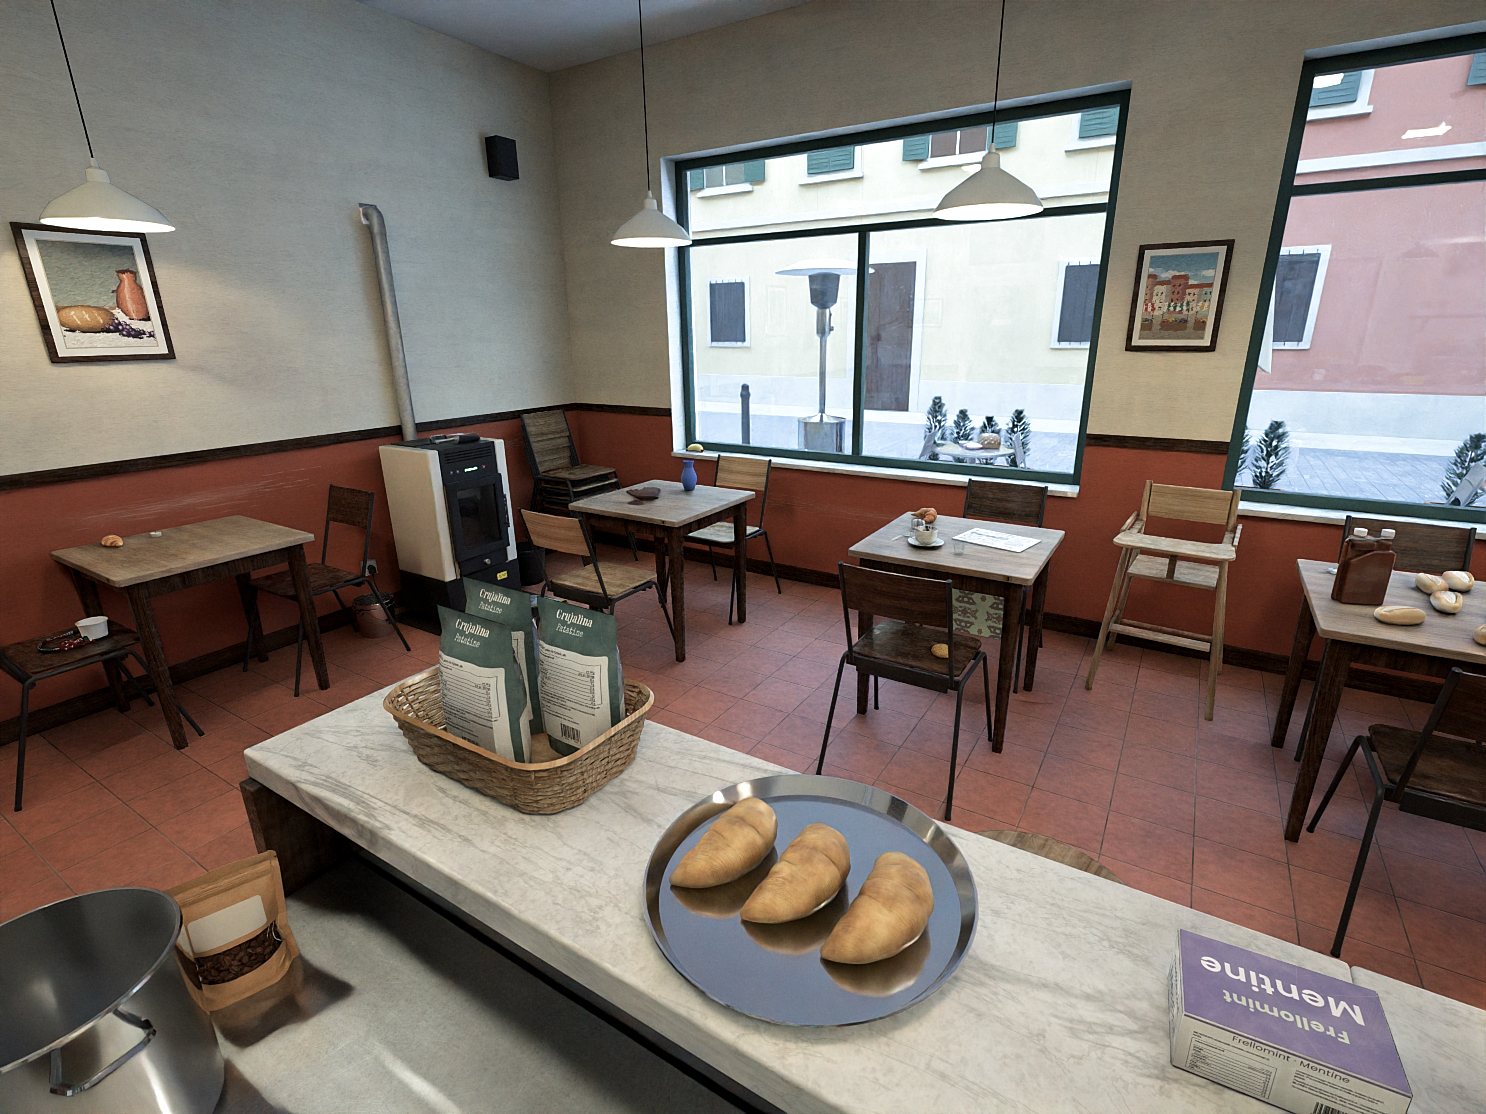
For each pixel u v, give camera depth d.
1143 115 3.080
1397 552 2.785
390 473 3.920
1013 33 3.250
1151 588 3.557
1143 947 0.590
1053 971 0.569
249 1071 0.701
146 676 3.276
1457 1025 0.522
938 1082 0.487
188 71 3.084
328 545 3.900
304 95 3.475
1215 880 2.124
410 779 0.823
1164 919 0.618
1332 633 2.033
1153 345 3.265
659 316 4.693
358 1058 0.713
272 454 3.593
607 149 4.564
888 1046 0.512
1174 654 3.572
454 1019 0.752
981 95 3.382
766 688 3.284
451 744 0.776
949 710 3.078
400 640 3.841
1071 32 3.136
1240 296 3.068
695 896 0.645
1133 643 3.663
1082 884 0.657
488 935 0.844
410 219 4.017
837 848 0.643
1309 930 1.946
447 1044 0.725
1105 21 3.063
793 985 0.557
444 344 4.311
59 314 2.839
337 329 3.770
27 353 2.793
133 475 3.131
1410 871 2.150
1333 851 2.235
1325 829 2.332
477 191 4.345
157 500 3.218
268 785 0.868
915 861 0.635
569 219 4.875
